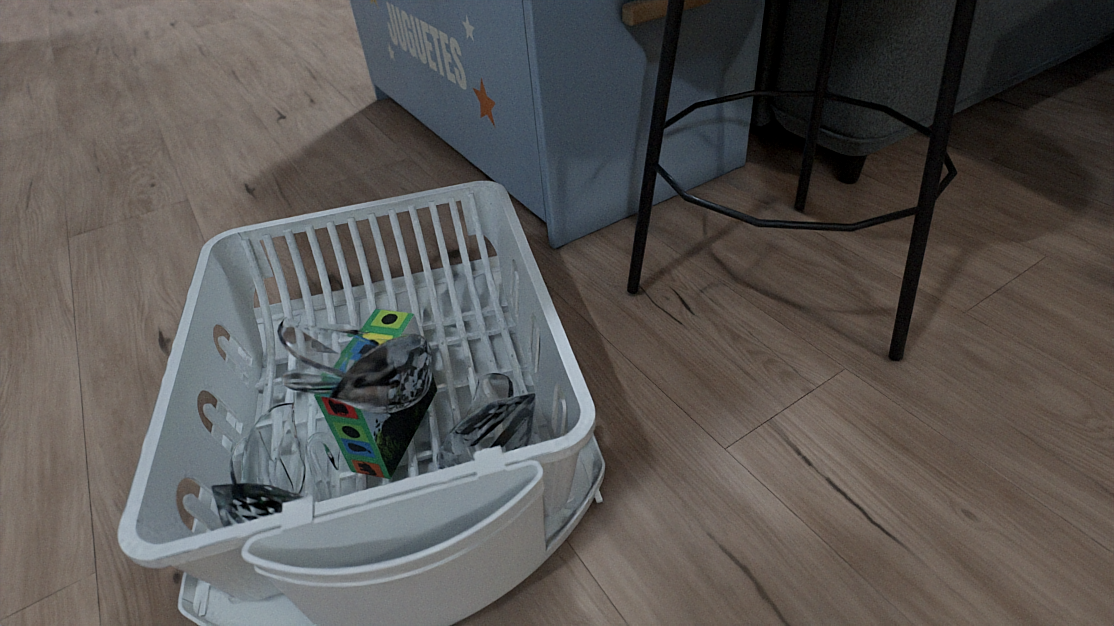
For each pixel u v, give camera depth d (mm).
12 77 1758
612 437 692
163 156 1308
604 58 834
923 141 1143
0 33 2113
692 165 1039
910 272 671
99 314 920
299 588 471
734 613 544
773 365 756
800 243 935
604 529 611
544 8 750
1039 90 1267
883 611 537
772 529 599
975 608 534
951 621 527
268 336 800
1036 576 550
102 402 785
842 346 772
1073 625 519
